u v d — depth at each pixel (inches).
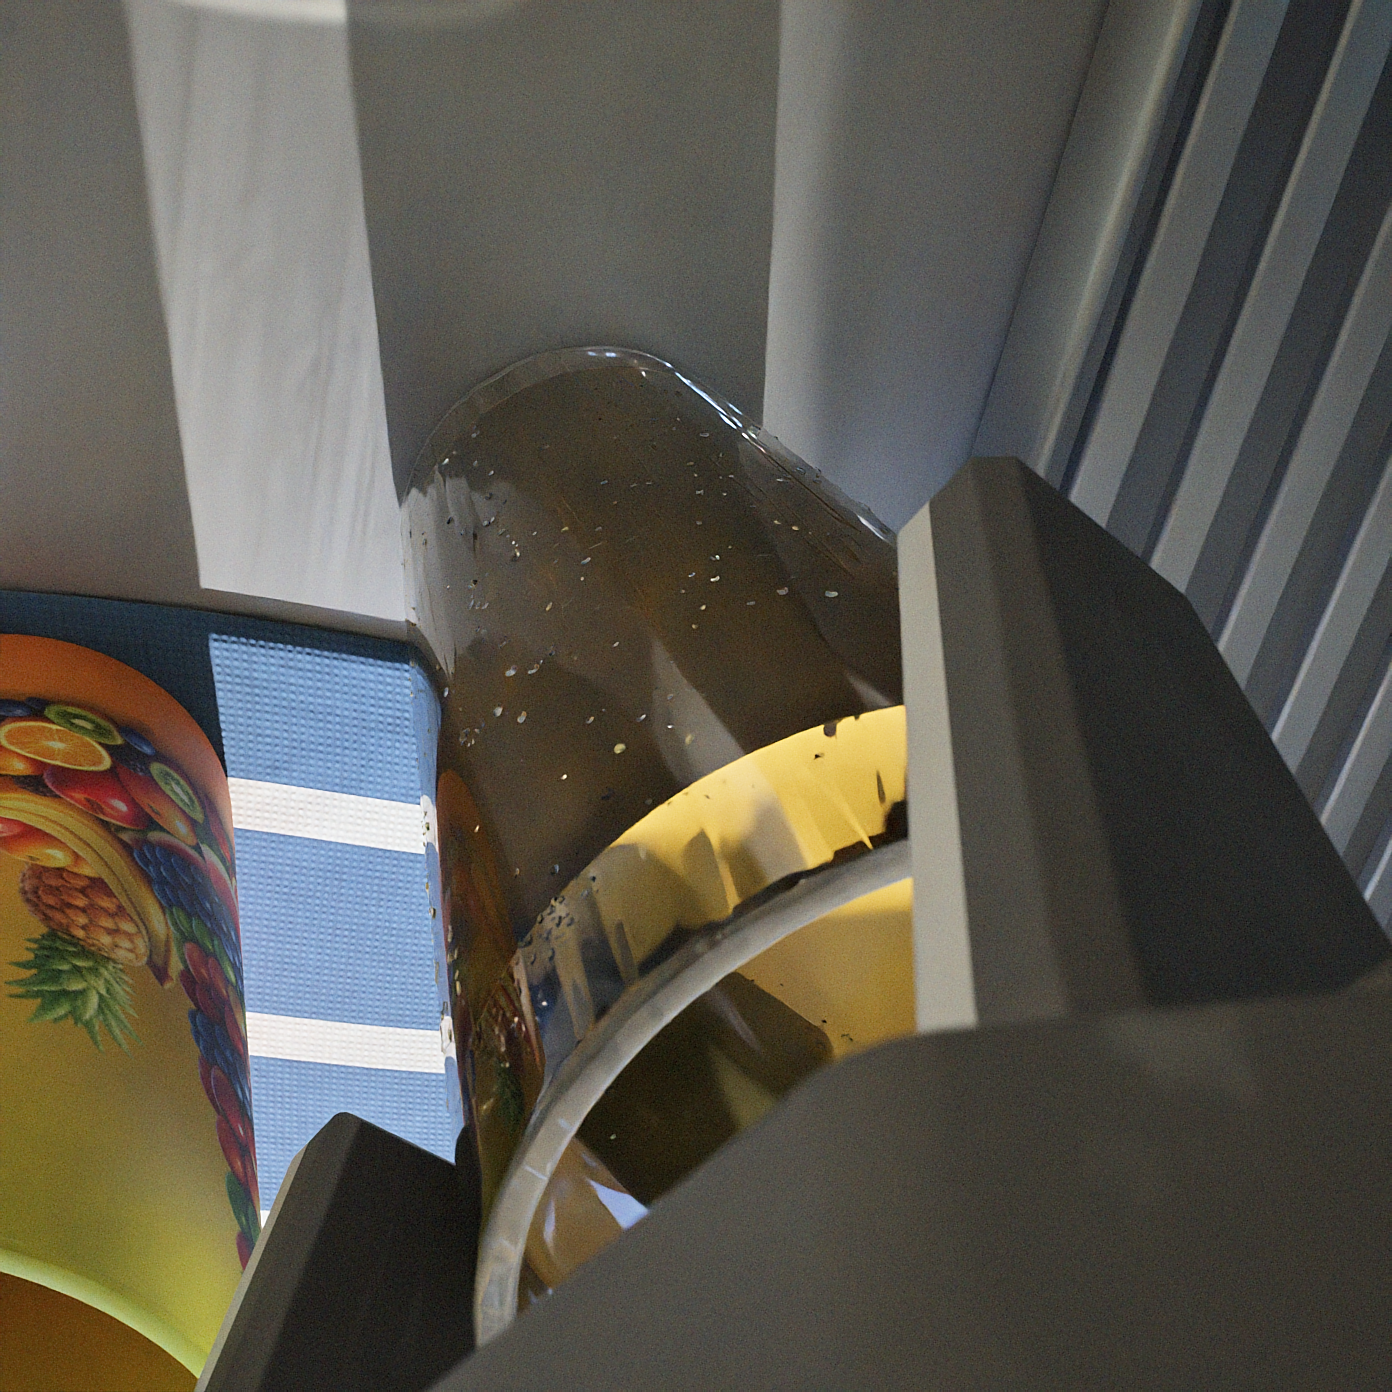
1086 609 3.19
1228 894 2.54
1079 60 8.80
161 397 8.36
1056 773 2.50
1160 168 9.08
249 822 9.69
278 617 9.14
